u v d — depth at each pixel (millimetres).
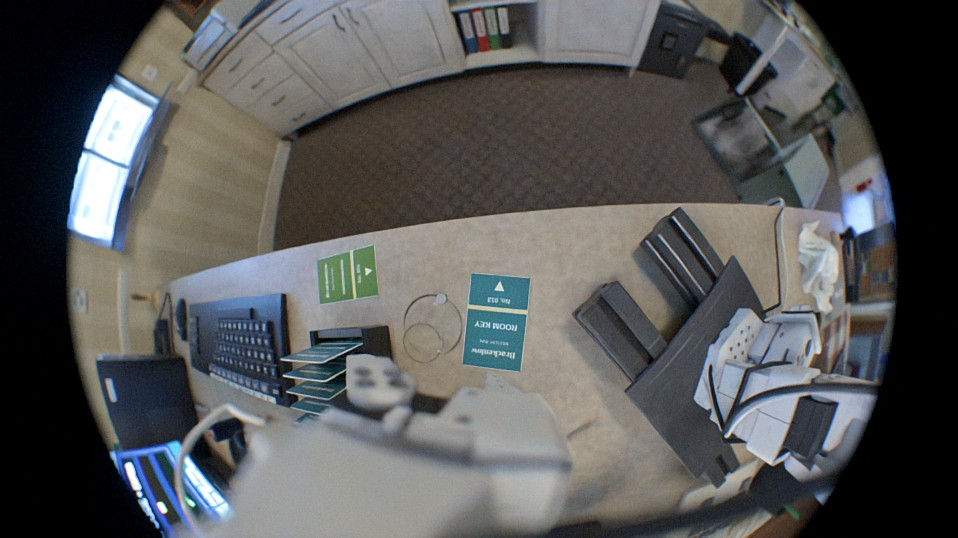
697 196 896
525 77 1098
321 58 755
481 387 223
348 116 1249
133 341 263
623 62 895
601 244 222
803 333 74
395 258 251
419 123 1150
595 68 1042
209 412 295
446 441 51
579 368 212
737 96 875
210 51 354
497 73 1126
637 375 166
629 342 172
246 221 1024
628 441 193
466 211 1050
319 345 208
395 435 51
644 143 964
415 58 910
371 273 253
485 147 1075
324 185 1201
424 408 70
